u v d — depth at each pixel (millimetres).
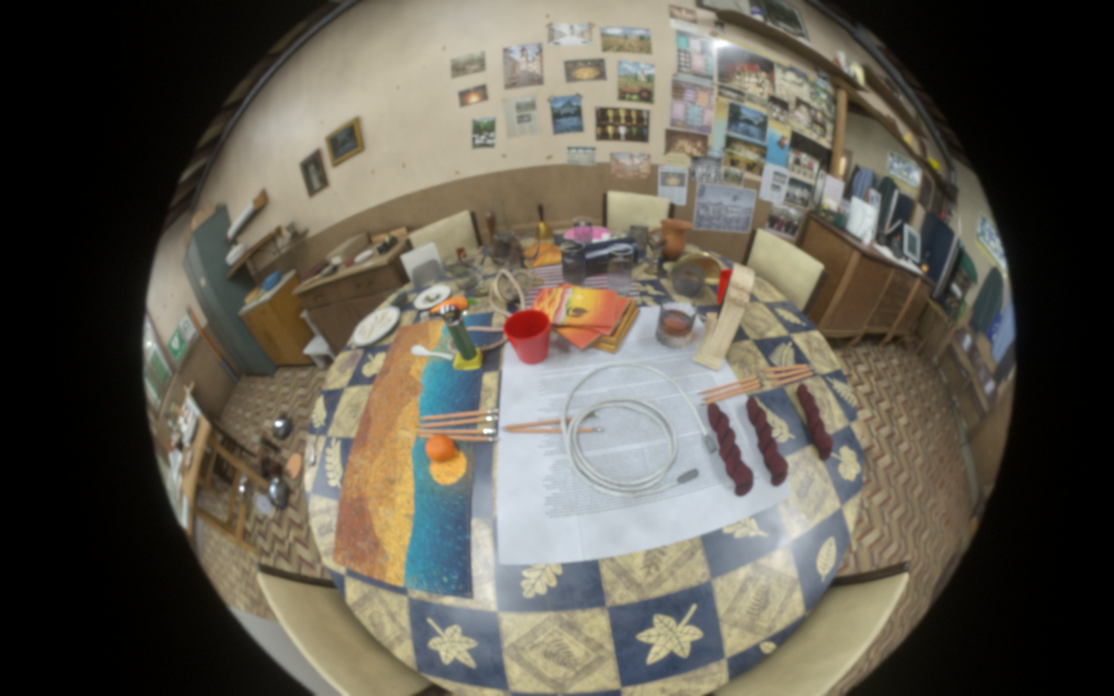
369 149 886
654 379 530
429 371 570
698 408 475
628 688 142
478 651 187
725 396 479
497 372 562
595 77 785
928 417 845
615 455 423
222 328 969
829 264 1117
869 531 584
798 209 1188
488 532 333
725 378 519
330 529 283
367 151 890
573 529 339
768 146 938
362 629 159
